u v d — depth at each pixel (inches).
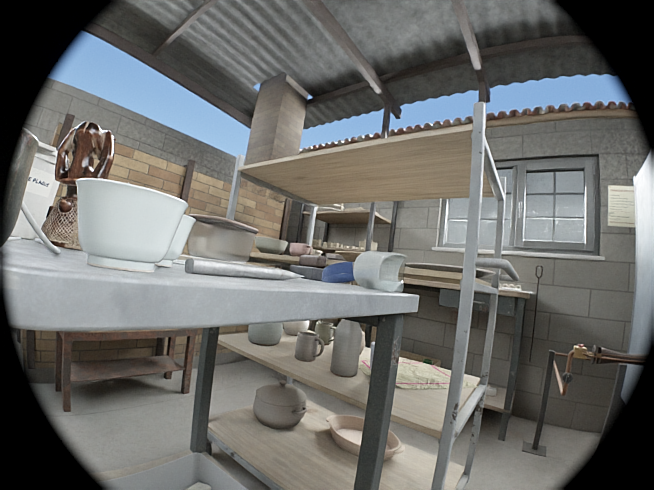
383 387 21.27
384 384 21.27
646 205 47.04
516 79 103.79
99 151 16.41
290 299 11.26
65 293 5.57
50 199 18.60
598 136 73.52
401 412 27.76
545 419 71.71
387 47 102.71
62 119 90.19
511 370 63.91
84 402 51.97
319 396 78.95
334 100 140.93
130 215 7.70
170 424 52.93
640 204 51.10
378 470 21.05
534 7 71.41
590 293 70.75
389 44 100.49
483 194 44.25
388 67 112.37
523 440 62.13
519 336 64.18
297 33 102.25
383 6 85.34
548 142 82.02
